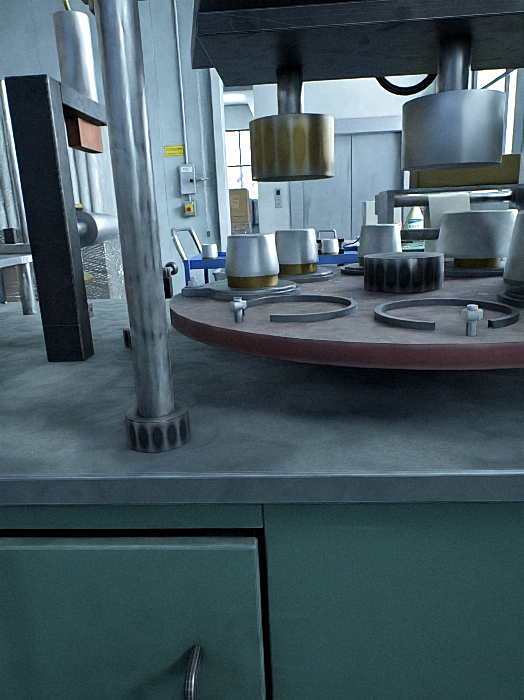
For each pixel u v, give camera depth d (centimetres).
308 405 57.4
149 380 47.1
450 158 50.5
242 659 47.9
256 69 59.4
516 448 45.2
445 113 49.7
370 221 312.4
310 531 46.2
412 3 45.9
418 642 48.4
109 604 47.3
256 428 51.9
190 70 507.3
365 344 49.1
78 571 46.6
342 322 58.2
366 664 49.4
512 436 47.5
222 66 57.5
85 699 50.2
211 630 47.3
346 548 46.4
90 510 47.0
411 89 74.6
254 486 43.2
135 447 48.0
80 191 443.5
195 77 508.6
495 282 82.5
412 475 42.1
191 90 511.8
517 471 41.6
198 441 49.5
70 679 49.7
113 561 46.1
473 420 51.5
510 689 49.1
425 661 48.9
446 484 42.1
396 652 48.9
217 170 520.4
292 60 56.5
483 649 48.2
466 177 115.5
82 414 57.8
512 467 42.0
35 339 96.5
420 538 45.7
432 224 129.7
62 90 74.4
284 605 48.3
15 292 464.4
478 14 45.8
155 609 47.1
